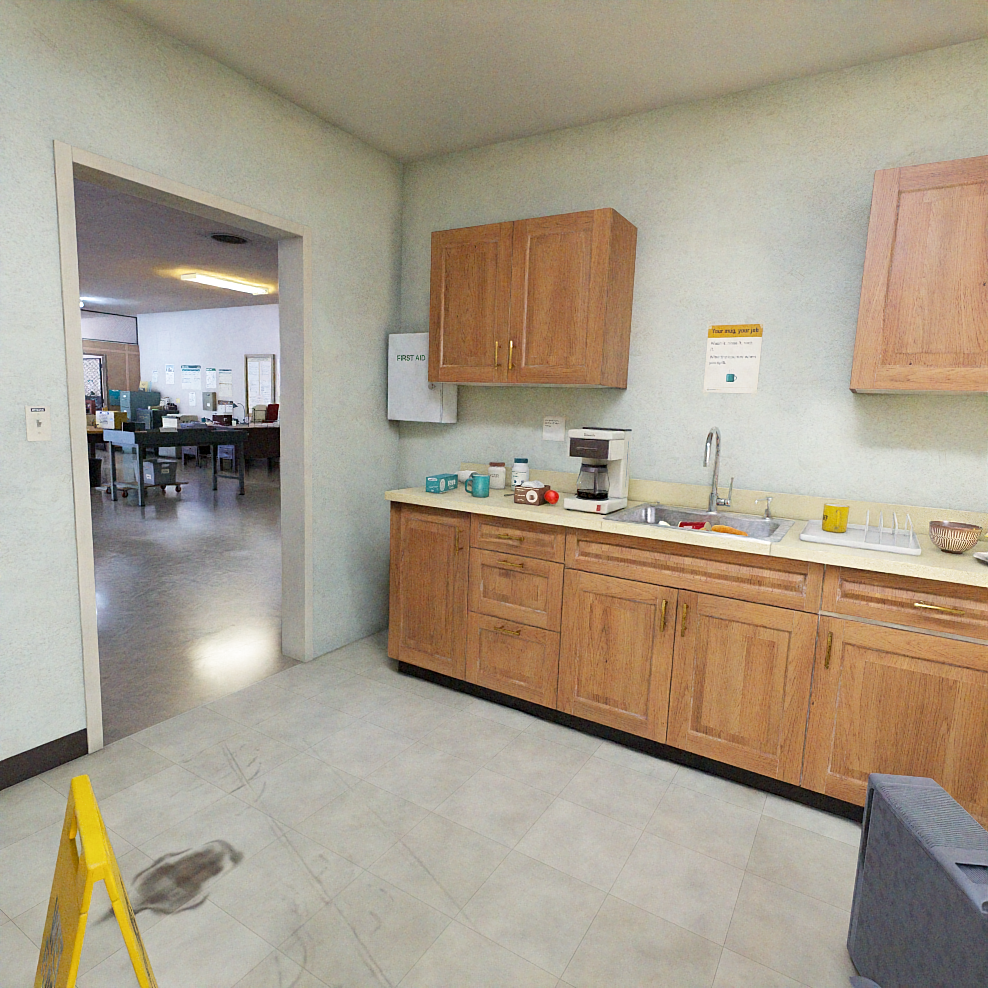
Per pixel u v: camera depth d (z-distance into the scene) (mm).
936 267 1934
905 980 1278
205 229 6483
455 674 2756
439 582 2753
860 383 2068
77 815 1042
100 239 7093
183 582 4338
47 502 2057
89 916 1554
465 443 3309
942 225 1916
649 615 2265
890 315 2012
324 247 2940
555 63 2315
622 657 2332
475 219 3142
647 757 2369
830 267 2357
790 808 2095
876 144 2245
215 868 1727
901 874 1310
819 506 2439
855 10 1950
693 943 1545
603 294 2499
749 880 1762
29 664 2062
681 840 1916
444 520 2704
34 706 2088
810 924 1618
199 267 8428
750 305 2515
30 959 1431
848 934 1519
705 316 2610
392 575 2893
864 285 2035
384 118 2819
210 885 1667
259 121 2578
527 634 2539
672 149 2613
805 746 2025
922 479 2272
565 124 2807
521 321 2703
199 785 2091
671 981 1439
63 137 1988
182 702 2649
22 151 1900
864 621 1919
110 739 2346
